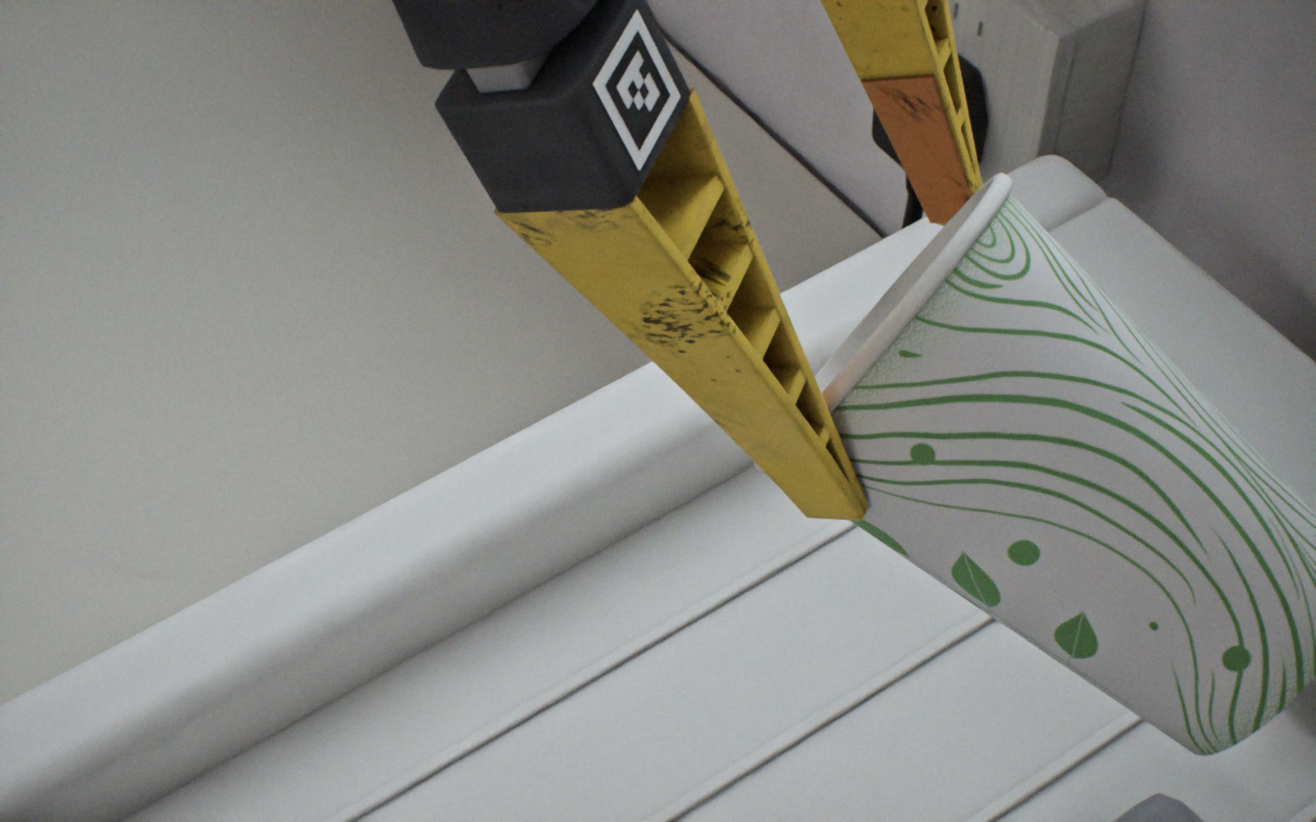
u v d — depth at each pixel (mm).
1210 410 391
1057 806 476
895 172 834
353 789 485
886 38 399
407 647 506
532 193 305
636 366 798
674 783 483
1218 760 483
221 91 916
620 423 520
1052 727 490
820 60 845
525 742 492
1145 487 374
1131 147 691
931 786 481
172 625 483
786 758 487
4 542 745
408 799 483
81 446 775
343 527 502
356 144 890
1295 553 381
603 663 504
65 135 897
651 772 486
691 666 505
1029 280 377
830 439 368
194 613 485
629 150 297
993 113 680
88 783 464
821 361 536
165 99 913
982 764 484
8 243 852
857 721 493
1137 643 382
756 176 871
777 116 899
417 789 484
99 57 934
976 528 380
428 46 288
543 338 809
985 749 487
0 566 737
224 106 909
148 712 467
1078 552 376
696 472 533
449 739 493
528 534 505
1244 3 612
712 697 499
